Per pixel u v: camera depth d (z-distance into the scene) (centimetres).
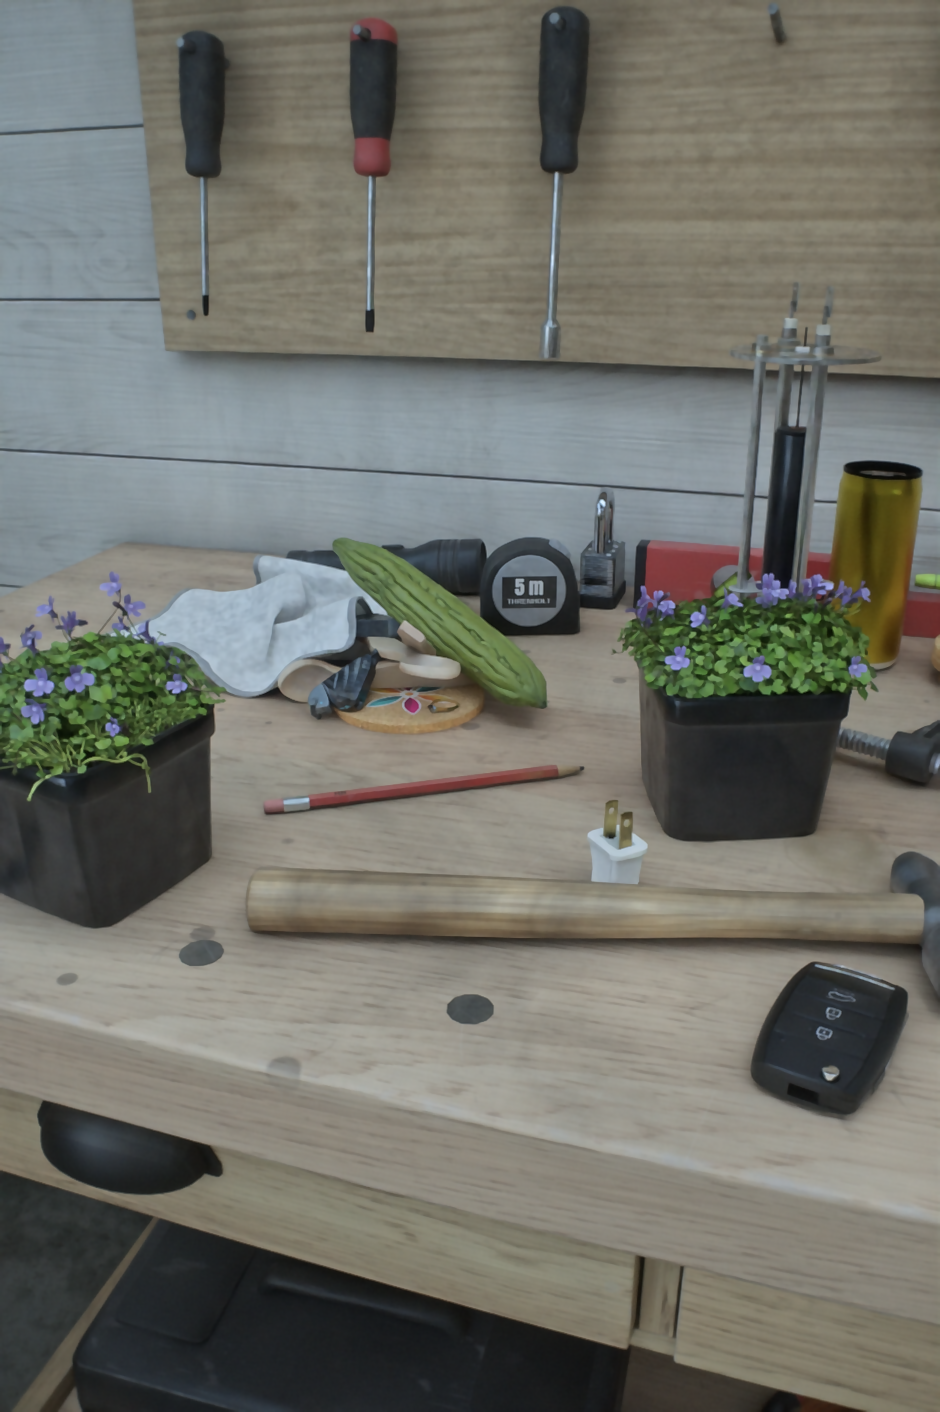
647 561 87.6
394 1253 52.2
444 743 67.4
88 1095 45.9
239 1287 87.9
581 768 63.4
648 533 93.6
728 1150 38.0
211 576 98.5
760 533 90.7
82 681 47.6
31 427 108.4
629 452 91.5
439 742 67.5
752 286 81.9
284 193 89.9
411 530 100.1
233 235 92.5
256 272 93.2
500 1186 40.5
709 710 53.3
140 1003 45.3
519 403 92.8
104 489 108.5
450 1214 50.0
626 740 67.7
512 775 62.2
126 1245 142.6
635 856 50.7
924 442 84.3
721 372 87.0
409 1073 41.6
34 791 47.4
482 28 80.8
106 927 50.2
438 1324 83.3
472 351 90.1
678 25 76.9
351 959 48.0
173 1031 43.7
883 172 76.4
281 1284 86.3
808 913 47.4
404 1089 40.8
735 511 90.7
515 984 46.4
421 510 99.1
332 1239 53.2
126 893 50.4
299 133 87.7
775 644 53.3
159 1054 43.5
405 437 97.0
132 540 109.7
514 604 82.8
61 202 98.6
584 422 91.8
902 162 75.9
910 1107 39.7
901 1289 36.7
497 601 82.7
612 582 88.9
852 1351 45.8
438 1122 40.3
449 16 81.1
